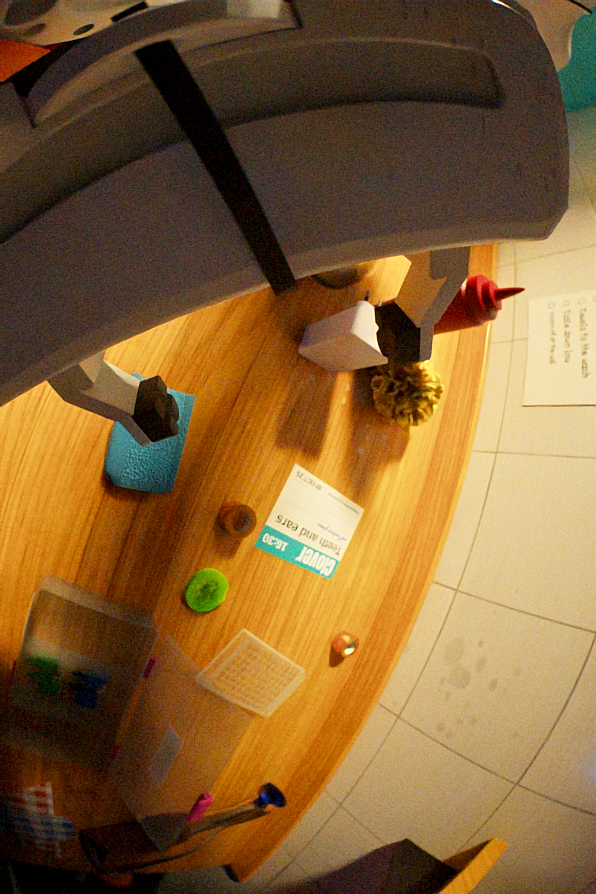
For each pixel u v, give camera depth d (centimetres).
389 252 7.0
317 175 5.4
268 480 34.9
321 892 20.0
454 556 41.8
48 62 51.1
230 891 26.9
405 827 23.2
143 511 28.2
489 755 23.5
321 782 35.0
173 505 29.7
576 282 38.0
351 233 6.5
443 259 7.9
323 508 38.8
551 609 28.0
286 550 36.3
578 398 34.3
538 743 20.1
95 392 9.6
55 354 7.1
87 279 6.0
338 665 41.9
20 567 21.9
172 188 5.1
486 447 44.5
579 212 38.6
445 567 42.2
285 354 35.4
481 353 49.0
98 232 5.3
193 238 6.0
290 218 6.0
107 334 7.2
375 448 43.0
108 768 24.0
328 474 39.0
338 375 39.3
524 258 48.5
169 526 29.5
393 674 39.9
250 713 34.5
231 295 7.3
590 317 34.8
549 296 42.2
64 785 20.3
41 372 7.4
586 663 21.4
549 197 5.6
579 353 35.5
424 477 49.1
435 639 38.0
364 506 42.4
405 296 10.4
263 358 34.0
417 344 10.4
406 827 23.1
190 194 5.2
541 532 33.1
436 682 34.5
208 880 31.7
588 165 36.5
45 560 23.3
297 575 37.3
